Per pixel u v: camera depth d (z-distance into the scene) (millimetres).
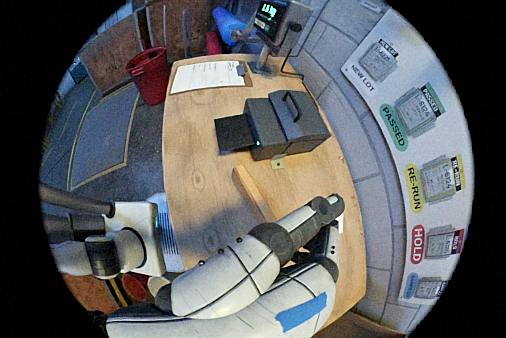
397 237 268
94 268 105
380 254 335
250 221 341
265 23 267
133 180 1052
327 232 100
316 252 78
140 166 1104
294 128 290
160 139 1222
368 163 385
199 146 360
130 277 682
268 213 266
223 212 333
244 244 66
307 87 568
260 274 51
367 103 303
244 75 466
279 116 303
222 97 419
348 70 309
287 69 555
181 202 315
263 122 304
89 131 922
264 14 241
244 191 288
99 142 976
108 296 344
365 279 365
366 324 218
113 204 341
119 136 1091
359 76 282
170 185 317
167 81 1157
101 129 1012
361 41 194
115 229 324
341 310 309
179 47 1224
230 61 483
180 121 366
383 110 256
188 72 420
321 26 286
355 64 269
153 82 976
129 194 1007
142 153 1138
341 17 175
